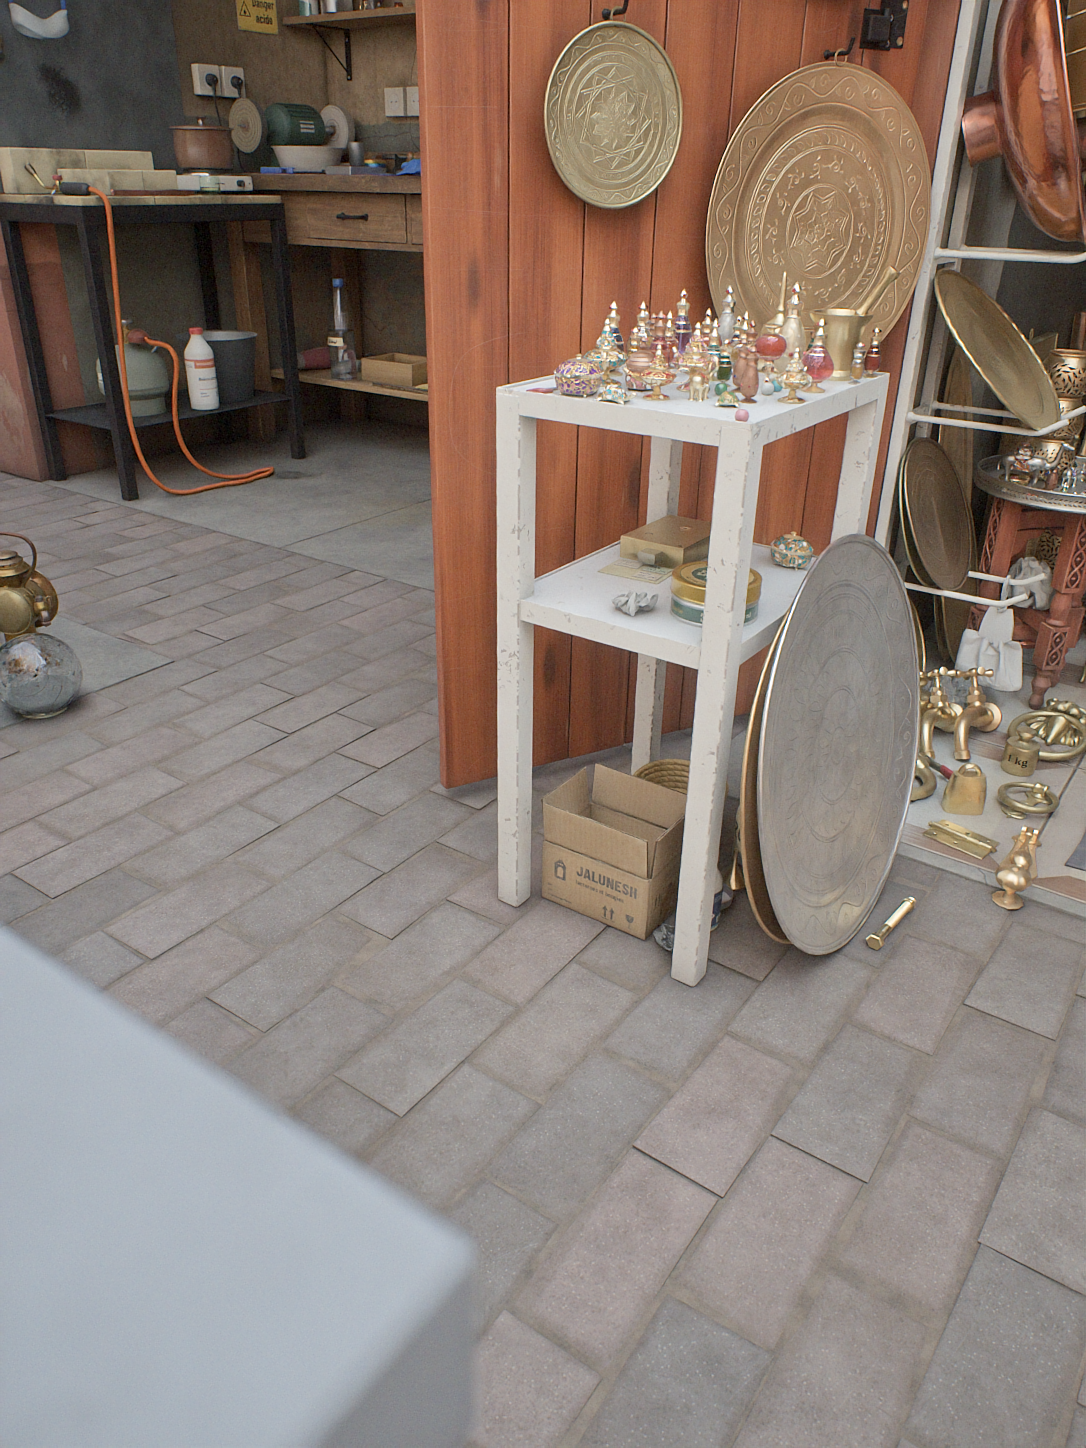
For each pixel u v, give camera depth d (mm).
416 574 2594
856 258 1564
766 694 1101
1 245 3033
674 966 1284
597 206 1337
